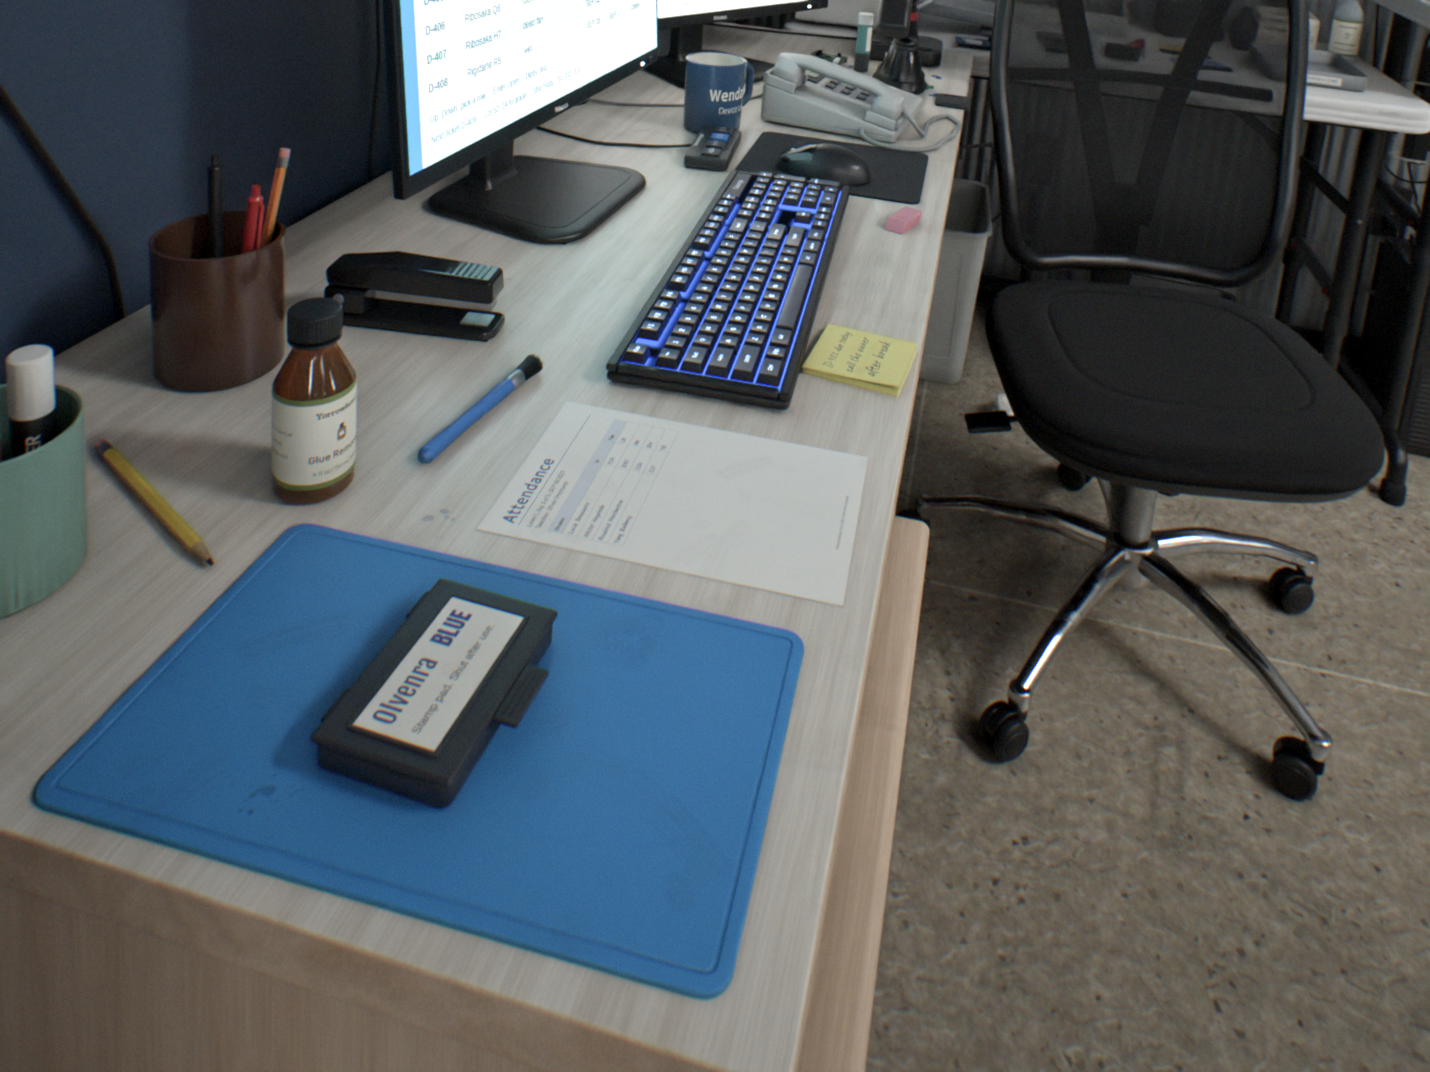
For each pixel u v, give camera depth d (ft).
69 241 2.563
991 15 6.969
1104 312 5.376
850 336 2.848
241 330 2.391
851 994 1.451
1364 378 7.915
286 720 1.578
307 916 1.319
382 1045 1.324
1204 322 5.358
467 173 3.844
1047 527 5.480
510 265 3.142
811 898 1.393
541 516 2.072
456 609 1.740
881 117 4.573
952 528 6.036
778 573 1.973
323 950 1.302
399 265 2.698
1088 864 4.141
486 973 1.273
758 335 2.702
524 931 1.315
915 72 5.422
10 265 2.412
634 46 4.190
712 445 2.346
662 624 1.821
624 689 1.682
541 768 1.535
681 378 2.520
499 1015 1.257
